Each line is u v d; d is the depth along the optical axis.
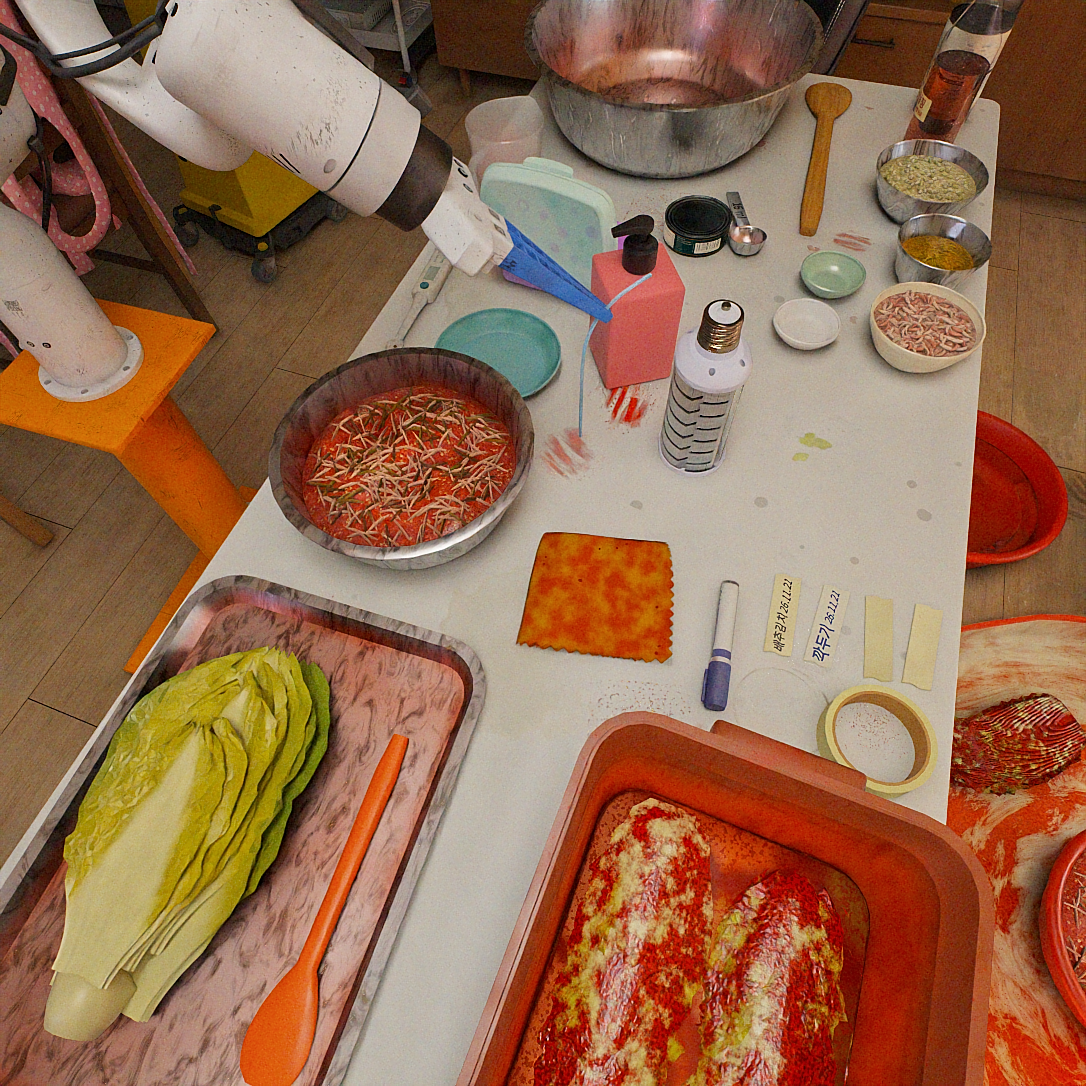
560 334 0.847
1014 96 1.904
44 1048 0.499
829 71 1.316
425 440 0.690
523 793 0.579
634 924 0.475
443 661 0.632
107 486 1.675
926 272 0.811
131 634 1.476
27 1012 0.510
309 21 0.419
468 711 0.593
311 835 0.565
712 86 1.105
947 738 0.590
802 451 0.747
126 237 2.155
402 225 0.466
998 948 1.137
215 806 0.515
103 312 0.854
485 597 0.671
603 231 0.741
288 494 0.637
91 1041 0.500
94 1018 0.464
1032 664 1.375
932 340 0.759
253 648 0.649
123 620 1.493
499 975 0.380
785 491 0.721
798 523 0.702
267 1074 0.484
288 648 0.648
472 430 0.703
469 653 0.619
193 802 0.521
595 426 0.773
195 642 0.652
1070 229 2.030
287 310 1.965
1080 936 1.072
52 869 0.555
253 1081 0.483
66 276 0.781
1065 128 1.923
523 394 0.793
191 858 0.497
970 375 0.793
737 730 0.449
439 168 0.443
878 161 0.913
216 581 0.664
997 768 1.243
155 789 0.528
